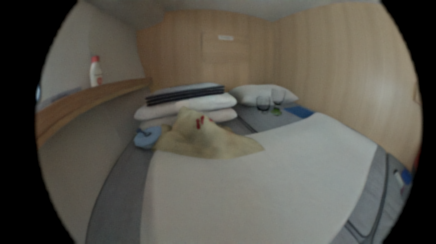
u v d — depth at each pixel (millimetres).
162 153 292
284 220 157
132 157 326
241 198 215
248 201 208
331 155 303
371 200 91
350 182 181
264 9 728
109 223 93
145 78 566
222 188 232
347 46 379
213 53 954
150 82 654
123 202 163
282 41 972
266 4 632
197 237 134
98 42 223
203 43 882
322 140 374
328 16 389
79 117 167
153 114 450
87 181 141
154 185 204
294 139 382
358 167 213
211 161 284
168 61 871
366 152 243
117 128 403
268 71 1253
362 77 354
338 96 585
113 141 355
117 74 436
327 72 626
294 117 647
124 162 297
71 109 83
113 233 77
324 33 509
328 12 366
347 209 121
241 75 1170
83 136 179
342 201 147
